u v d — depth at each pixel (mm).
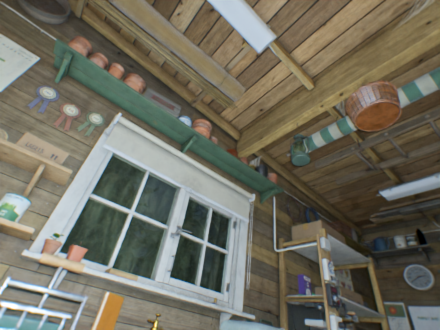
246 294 1704
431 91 1494
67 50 1389
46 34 1559
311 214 2769
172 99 2074
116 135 1502
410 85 1542
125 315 1183
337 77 1681
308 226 2095
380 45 1504
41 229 1115
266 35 1522
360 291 2742
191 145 1896
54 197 1202
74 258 1059
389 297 2758
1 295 945
